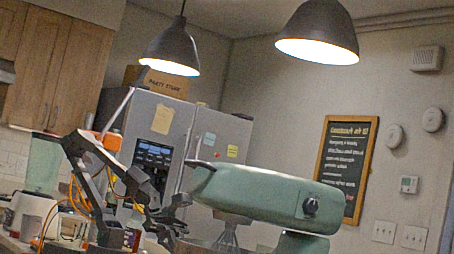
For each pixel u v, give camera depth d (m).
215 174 1.340
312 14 1.745
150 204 1.881
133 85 2.206
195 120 4.337
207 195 1.342
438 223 3.271
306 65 4.504
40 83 4.210
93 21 4.367
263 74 4.903
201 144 4.301
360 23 4.073
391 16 3.856
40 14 4.190
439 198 3.304
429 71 3.578
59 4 4.239
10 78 3.964
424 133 3.512
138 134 4.125
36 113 4.206
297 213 1.413
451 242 3.284
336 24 1.731
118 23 4.462
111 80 4.821
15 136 4.447
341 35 1.721
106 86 4.802
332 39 1.708
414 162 3.525
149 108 4.160
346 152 3.976
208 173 1.356
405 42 3.779
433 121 3.416
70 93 4.319
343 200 1.494
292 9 4.212
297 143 4.395
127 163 4.092
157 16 5.000
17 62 4.121
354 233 3.775
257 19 4.621
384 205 3.635
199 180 1.378
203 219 4.387
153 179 4.287
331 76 4.262
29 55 4.169
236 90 5.156
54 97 4.258
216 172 1.341
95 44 4.399
